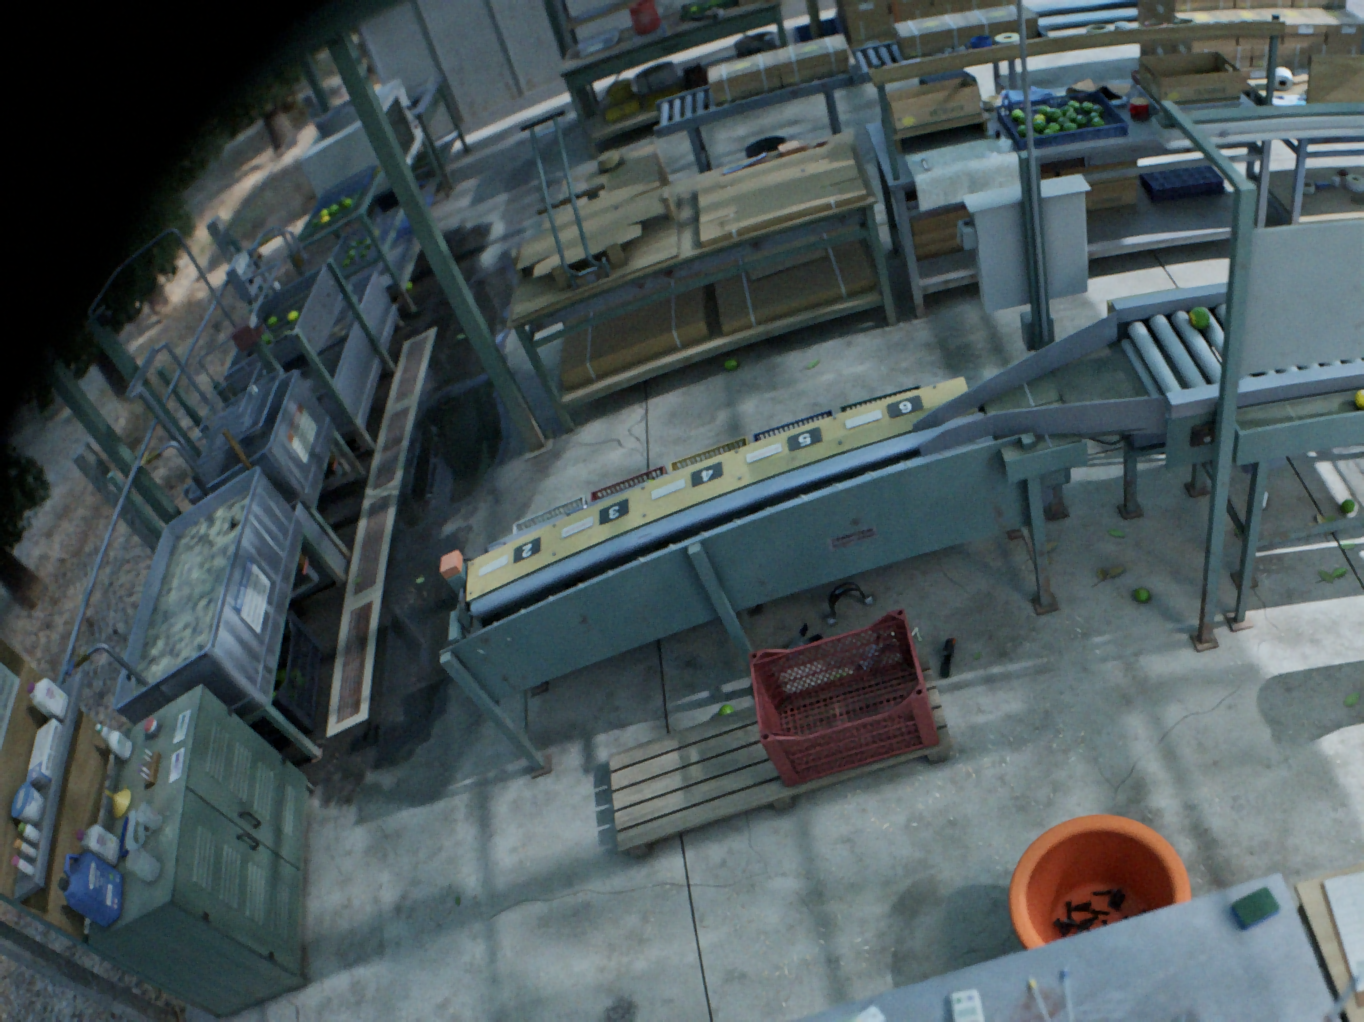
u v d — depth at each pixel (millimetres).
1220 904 2429
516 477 4232
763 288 4289
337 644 3914
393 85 4471
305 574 3688
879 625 3346
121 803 2614
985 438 3065
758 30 6473
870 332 4471
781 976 3278
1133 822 3080
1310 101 3785
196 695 2809
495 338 4737
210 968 2913
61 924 2314
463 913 3383
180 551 3228
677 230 3779
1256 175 4697
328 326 3940
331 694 3800
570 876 3427
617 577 2955
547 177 5576
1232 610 3770
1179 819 3455
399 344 4857
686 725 3643
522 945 3333
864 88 5704
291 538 3541
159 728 2754
